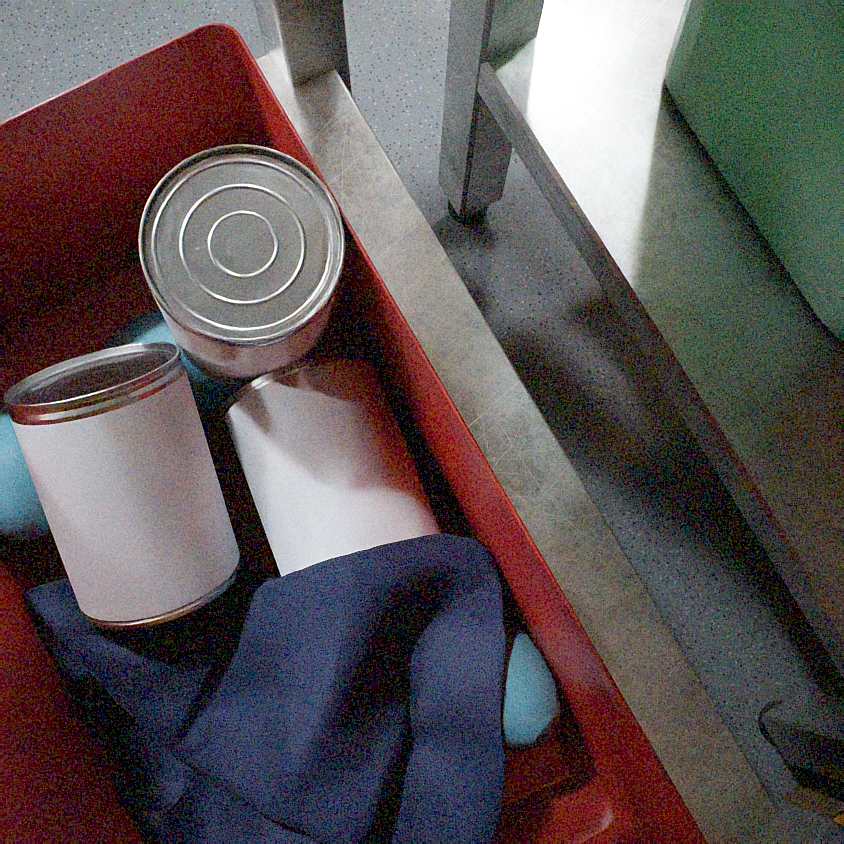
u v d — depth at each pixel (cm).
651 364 54.6
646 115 54.6
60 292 53.0
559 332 78.0
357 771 43.6
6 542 48.9
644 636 50.5
